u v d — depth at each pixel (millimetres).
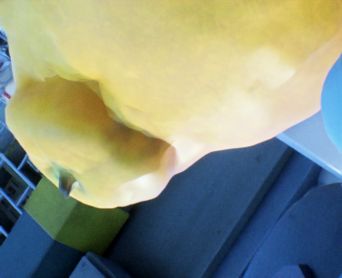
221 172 2054
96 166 151
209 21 134
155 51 138
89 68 145
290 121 153
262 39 136
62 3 140
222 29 135
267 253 58
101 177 151
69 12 140
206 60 138
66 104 150
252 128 149
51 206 2118
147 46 138
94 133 148
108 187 152
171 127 148
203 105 143
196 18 134
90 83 150
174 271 2030
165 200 2130
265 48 137
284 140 563
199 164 2106
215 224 2007
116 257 2159
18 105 155
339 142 122
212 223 2014
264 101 143
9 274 2125
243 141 153
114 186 152
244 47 136
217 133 149
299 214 56
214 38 135
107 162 150
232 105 143
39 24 146
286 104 147
